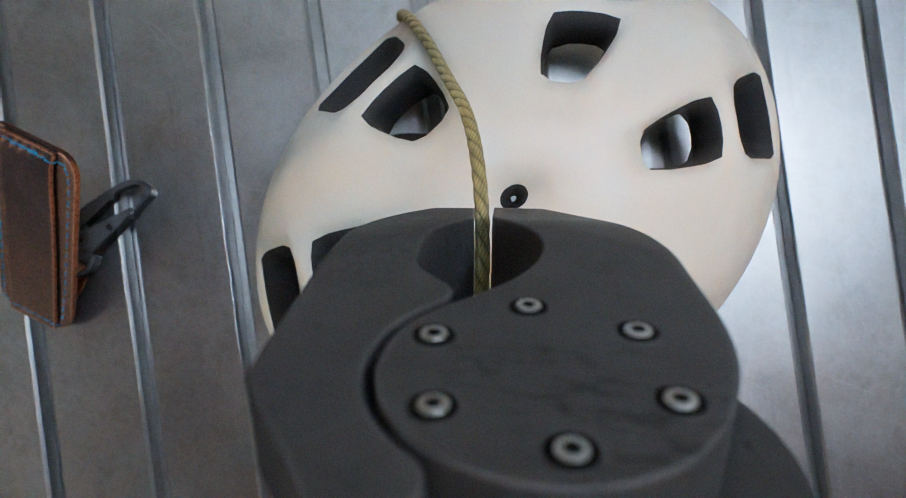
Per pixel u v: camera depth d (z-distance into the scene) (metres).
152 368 0.368
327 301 0.093
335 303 0.092
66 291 0.334
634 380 0.073
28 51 0.360
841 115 0.343
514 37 0.221
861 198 0.342
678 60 0.220
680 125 0.346
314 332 0.084
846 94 0.343
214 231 0.355
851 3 0.343
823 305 0.343
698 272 0.227
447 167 0.216
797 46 0.344
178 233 0.356
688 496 0.062
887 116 0.345
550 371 0.075
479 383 0.072
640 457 0.060
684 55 0.222
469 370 0.075
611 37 0.229
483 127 0.216
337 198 0.226
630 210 0.214
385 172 0.220
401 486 0.057
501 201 0.220
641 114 0.215
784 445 0.082
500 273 0.147
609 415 0.067
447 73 0.208
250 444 0.354
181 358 0.355
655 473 0.058
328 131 0.237
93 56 0.359
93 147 0.358
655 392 0.070
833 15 0.344
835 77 0.343
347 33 0.353
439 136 0.219
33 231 0.313
